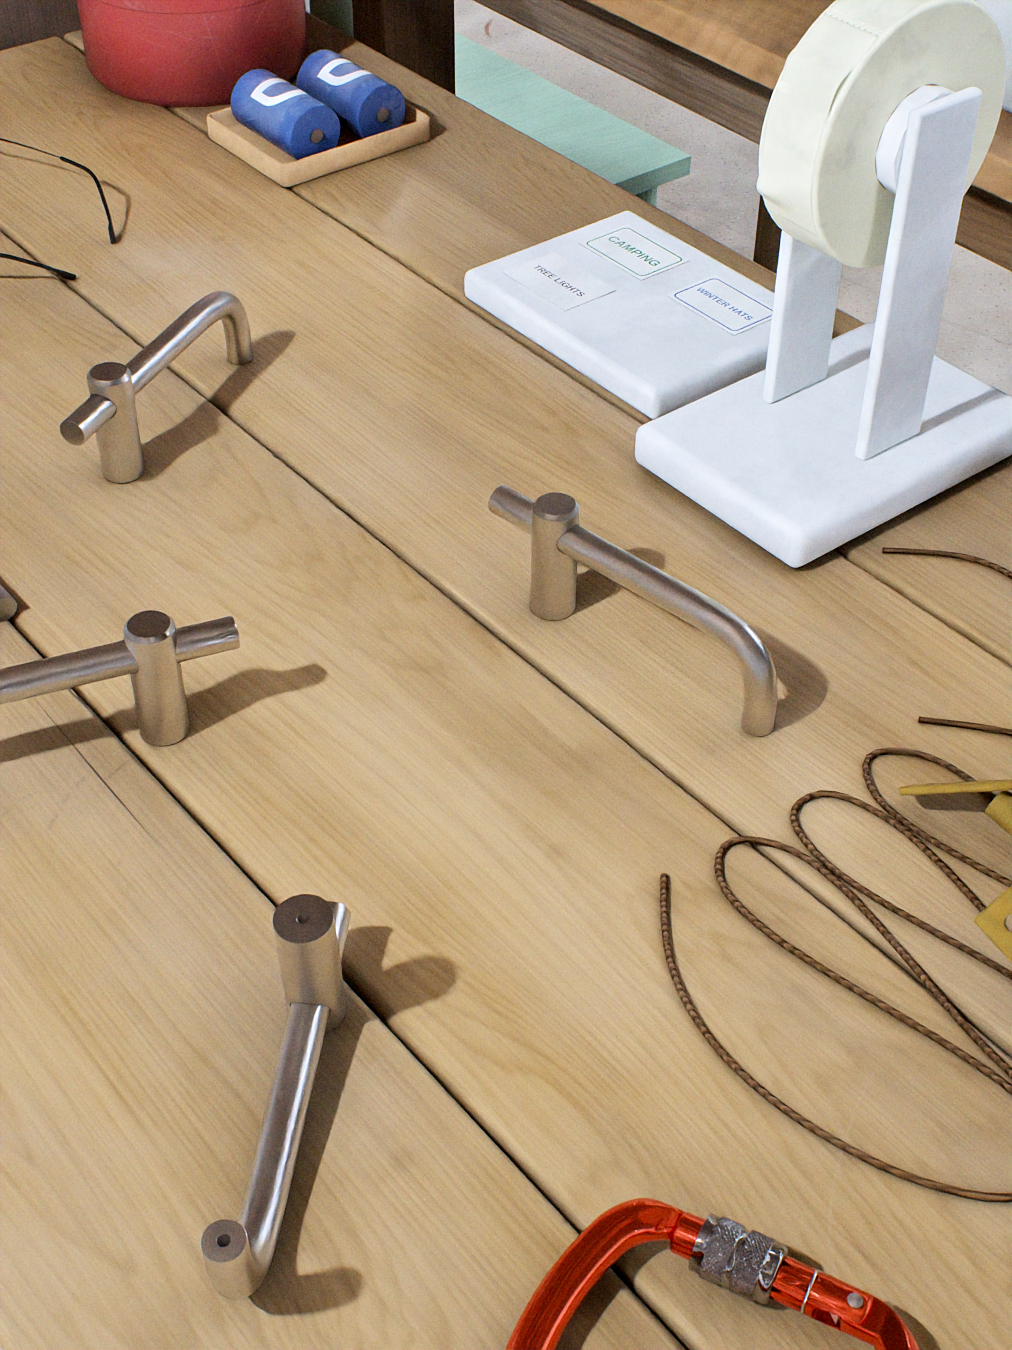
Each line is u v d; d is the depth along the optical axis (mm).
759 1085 566
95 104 1087
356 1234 528
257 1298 513
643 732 687
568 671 713
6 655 715
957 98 694
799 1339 506
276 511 788
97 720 689
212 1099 562
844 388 826
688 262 923
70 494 795
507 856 639
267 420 840
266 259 952
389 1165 545
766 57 961
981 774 673
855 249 726
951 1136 556
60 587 747
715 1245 508
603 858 639
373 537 776
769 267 1732
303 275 940
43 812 652
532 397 858
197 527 779
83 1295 513
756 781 669
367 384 864
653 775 670
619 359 854
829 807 659
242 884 628
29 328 898
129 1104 560
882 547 775
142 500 793
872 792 663
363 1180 541
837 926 617
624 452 825
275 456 821
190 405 849
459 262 952
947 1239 530
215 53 1065
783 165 699
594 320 880
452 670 712
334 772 669
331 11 1465
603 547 700
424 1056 577
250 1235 513
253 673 709
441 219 987
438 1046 578
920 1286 518
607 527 783
